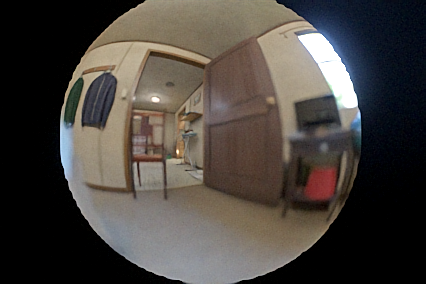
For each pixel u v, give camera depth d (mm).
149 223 475
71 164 81
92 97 625
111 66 750
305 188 514
